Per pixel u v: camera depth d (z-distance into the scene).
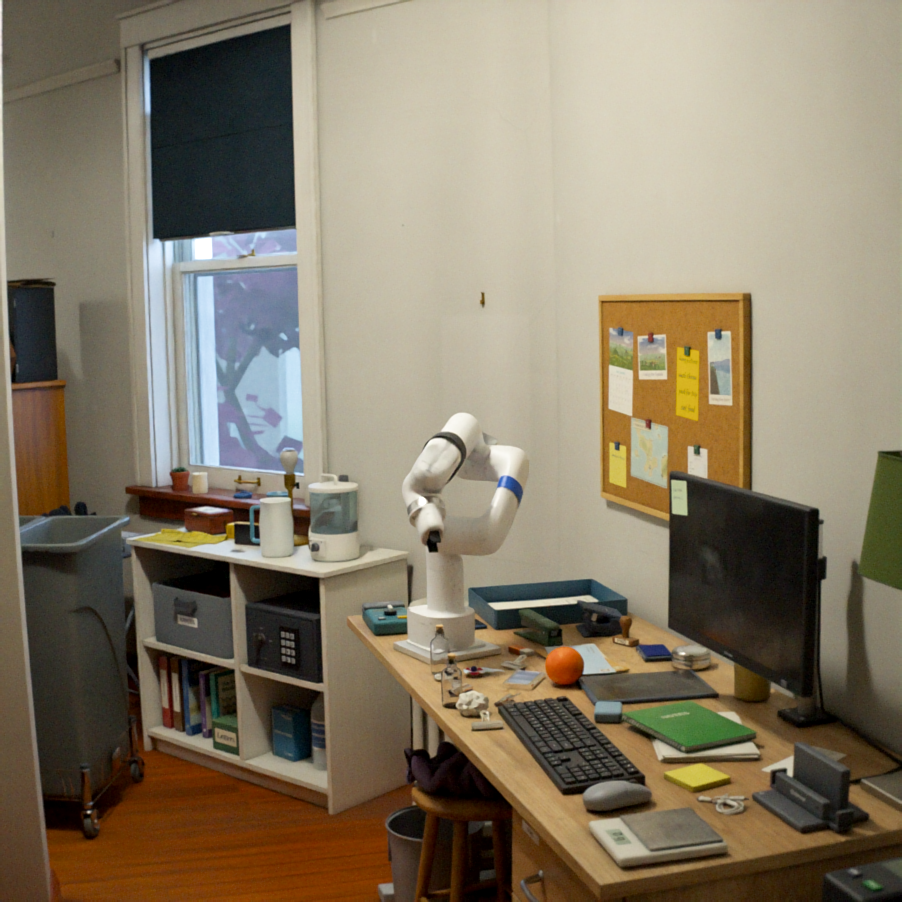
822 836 1.763
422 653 2.776
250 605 4.004
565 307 3.508
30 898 2.872
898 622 2.097
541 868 1.944
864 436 2.173
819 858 1.737
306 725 4.116
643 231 2.995
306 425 4.262
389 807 3.904
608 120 3.138
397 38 3.840
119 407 4.970
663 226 2.890
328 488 3.840
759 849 1.735
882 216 2.071
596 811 1.908
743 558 2.156
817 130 2.239
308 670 3.863
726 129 2.567
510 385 3.715
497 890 2.989
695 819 1.797
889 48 1.999
